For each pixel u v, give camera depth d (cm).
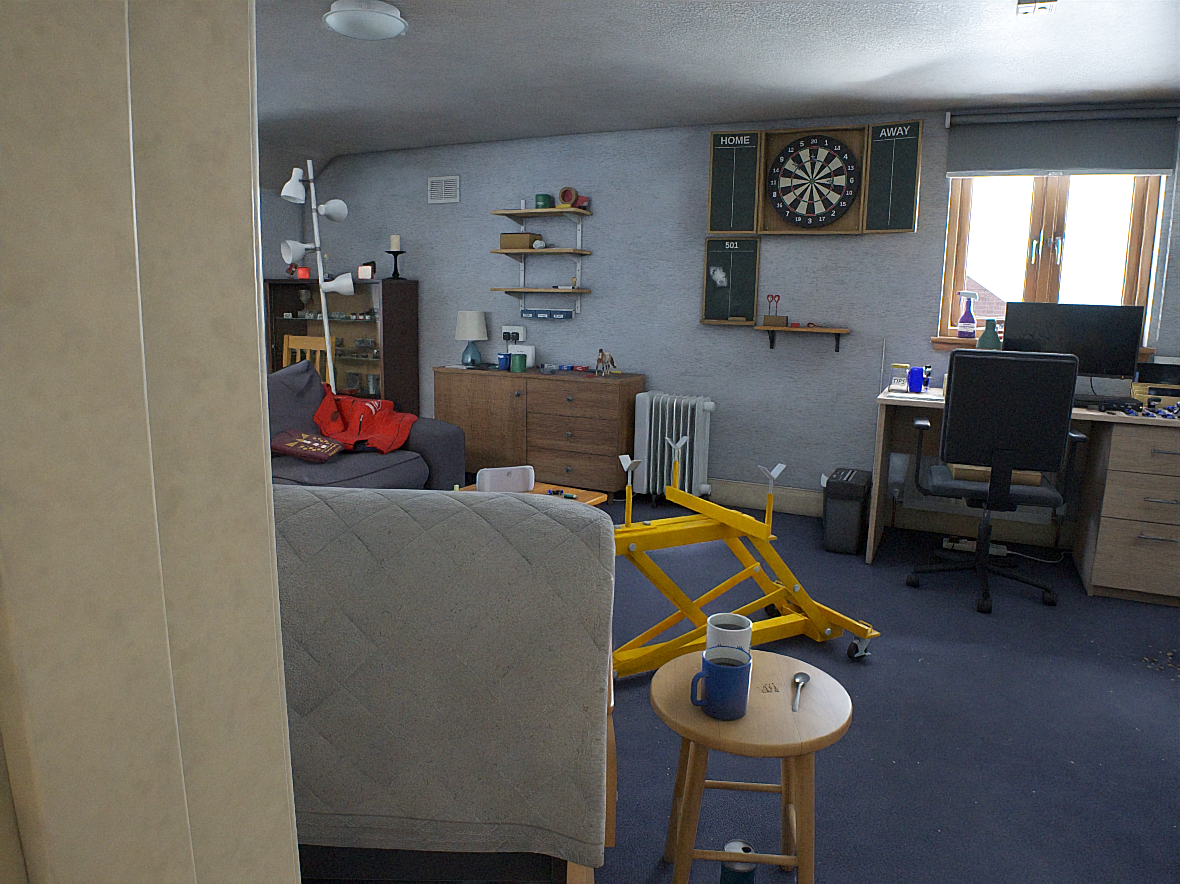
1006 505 279.7
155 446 17.2
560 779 75.7
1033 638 264.7
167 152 16.7
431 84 341.2
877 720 211.3
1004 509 281.5
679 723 125.2
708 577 321.6
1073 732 204.3
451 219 488.4
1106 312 321.0
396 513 81.5
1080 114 332.2
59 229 13.7
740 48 282.9
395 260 495.0
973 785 181.4
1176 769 186.0
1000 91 322.8
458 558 78.2
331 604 76.4
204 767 19.1
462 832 78.7
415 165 494.0
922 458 380.5
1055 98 328.1
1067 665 244.1
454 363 503.8
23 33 12.7
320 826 80.6
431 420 372.5
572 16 254.5
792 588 242.5
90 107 13.9
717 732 122.3
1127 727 206.3
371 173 509.9
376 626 76.4
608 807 102.0
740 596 301.3
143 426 15.6
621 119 403.6
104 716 15.3
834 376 402.3
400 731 77.9
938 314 376.1
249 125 18.6
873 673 238.9
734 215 402.3
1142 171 327.8
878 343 390.3
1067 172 340.6
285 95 360.3
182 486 17.9
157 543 16.2
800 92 340.3
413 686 77.0
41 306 13.5
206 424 18.4
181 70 16.7
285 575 76.8
